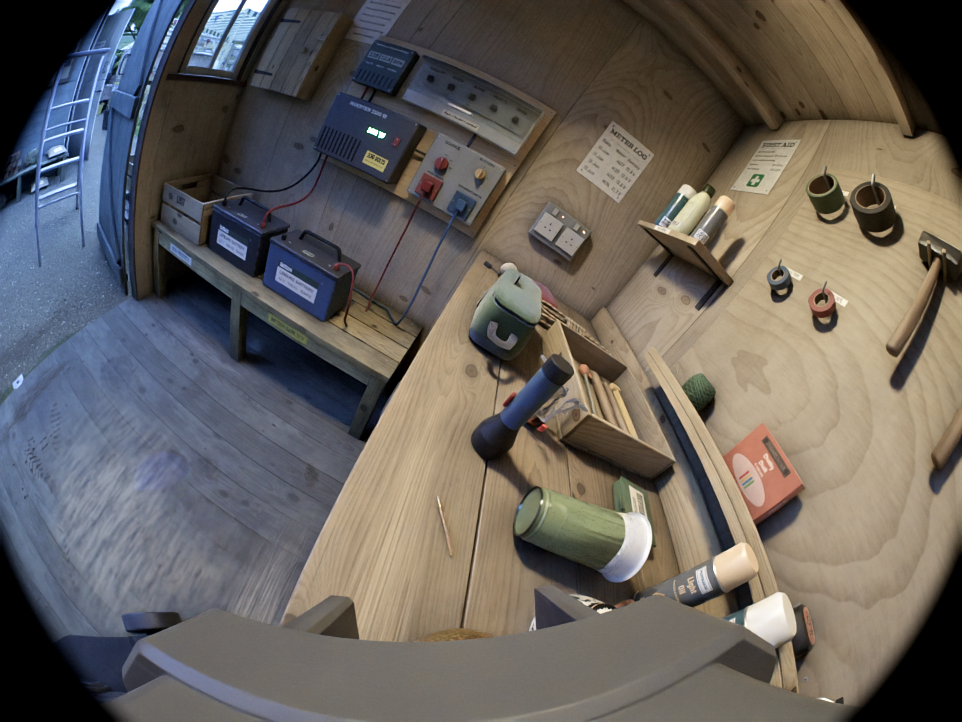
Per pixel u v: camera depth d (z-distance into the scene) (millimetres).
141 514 478
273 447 996
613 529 281
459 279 1261
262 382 1157
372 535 230
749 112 608
